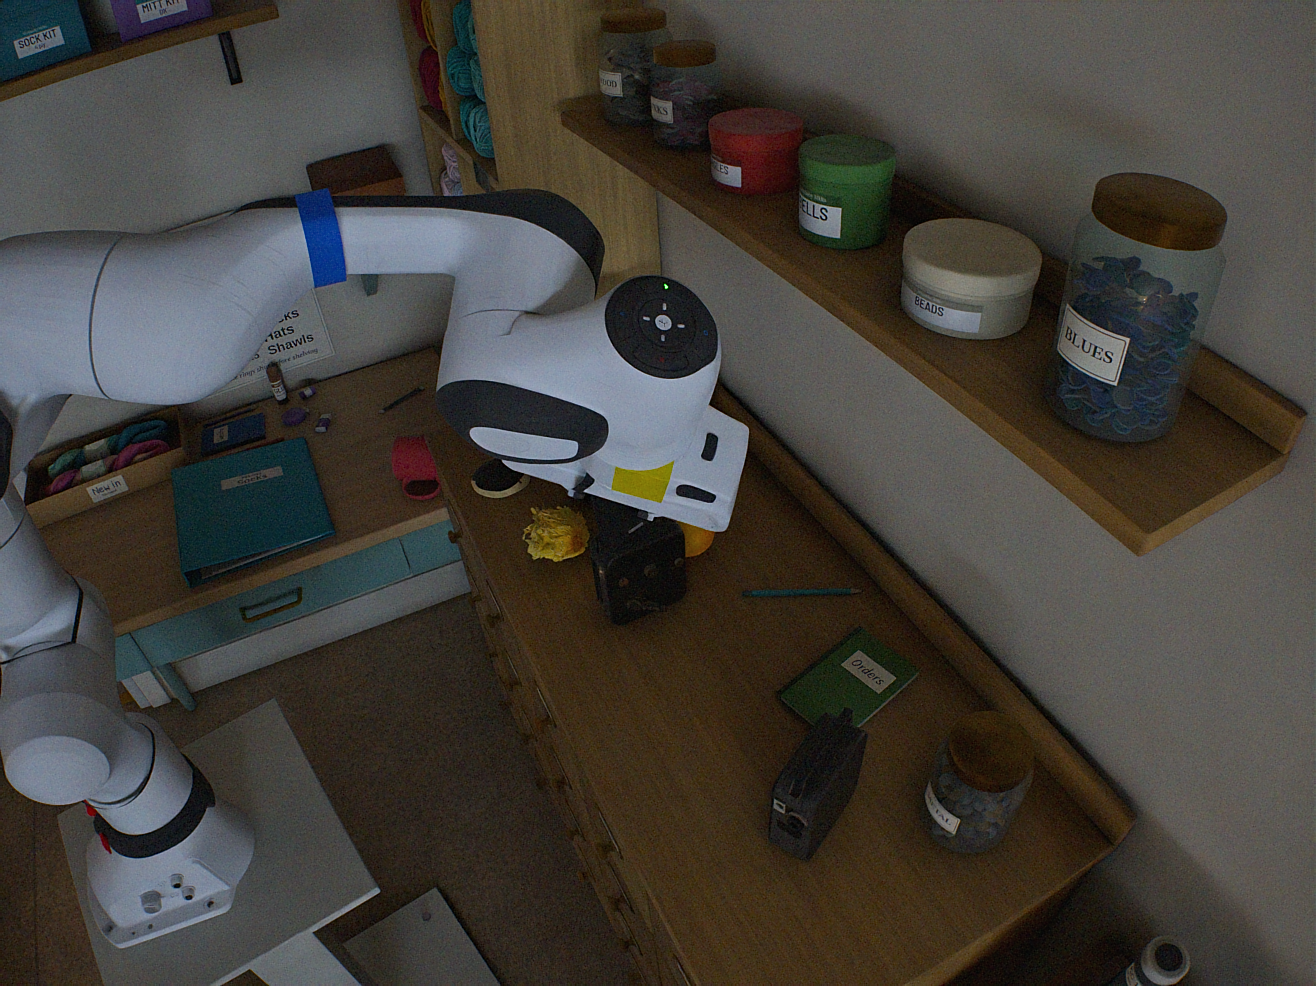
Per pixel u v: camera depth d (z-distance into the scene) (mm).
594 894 1723
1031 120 618
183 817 855
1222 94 461
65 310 470
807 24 825
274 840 976
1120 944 819
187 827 862
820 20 804
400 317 1862
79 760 663
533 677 1074
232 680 2207
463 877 1766
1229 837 641
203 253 503
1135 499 478
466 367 530
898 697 921
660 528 981
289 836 980
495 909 1708
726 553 1106
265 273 526
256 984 1586
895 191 781
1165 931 745
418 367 1861
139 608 1365
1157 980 611
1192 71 475
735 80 989
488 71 1093
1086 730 791
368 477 1585
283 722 1109
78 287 471
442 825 1863
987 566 868
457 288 568
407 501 1525
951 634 926
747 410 1280
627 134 1009
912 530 979
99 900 857
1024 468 769
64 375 492
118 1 1128
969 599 916
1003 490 807
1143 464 501
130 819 812
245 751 1076
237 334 521
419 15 1392
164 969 849
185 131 1447
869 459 1016
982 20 621
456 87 1285
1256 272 487
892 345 630
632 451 598
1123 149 550
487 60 1083
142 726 810
